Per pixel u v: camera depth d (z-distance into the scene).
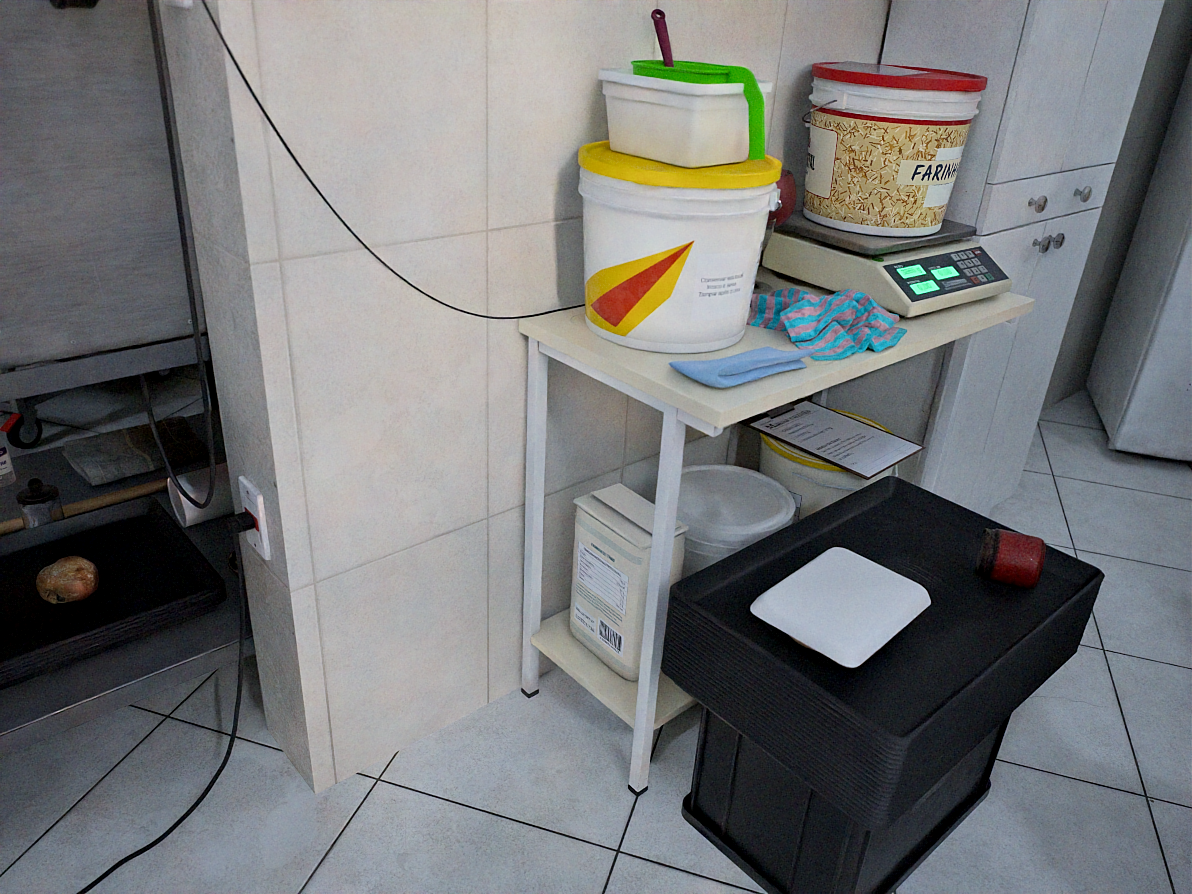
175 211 1.290
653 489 1.922
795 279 1.786
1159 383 2.819
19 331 1.216
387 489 1.450
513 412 1.570
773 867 1.463
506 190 1.387
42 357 1.250
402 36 1.187
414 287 1.331
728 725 1.454
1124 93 2.012
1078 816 1.652
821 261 1.678
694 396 1.244
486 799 1.609
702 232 1.287
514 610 1.768
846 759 1.182
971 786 1.621
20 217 1.168
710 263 1.315
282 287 1.207
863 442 1.929
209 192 1.206
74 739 1.677
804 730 1.228
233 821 1.538
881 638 1.268
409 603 1.575
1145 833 1.626
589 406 1.693
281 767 1.647
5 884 1.411
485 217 1.380
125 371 1.334
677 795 1.642
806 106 1.785
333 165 1.191
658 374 1.308
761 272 1.817
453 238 1.356
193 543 1.797
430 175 1.291
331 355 1.293
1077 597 1.411
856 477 1.846
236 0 1.041
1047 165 1.891
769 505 1.766
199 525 1.969
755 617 1.369
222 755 1.664
